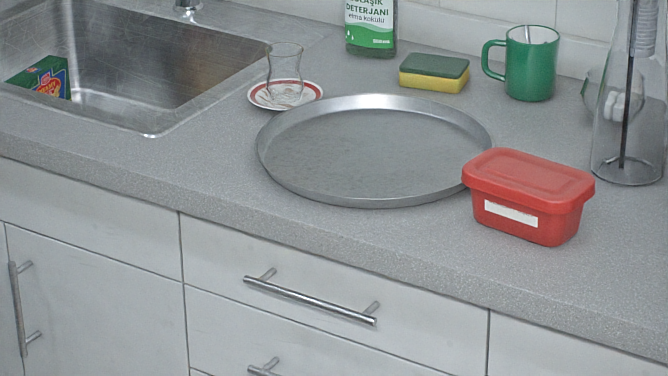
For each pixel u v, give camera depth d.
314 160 1.986
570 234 1.781
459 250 1.771
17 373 2.367
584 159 1.982
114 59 2.561
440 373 1.868
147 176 1.955
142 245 2.077
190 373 2.135
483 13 2.286
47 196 2.146
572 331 1.677
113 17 2.528
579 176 1.779
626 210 1.854
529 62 2.113
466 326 1.812
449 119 2.088
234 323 2.039
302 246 1.853
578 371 1.746
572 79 2.219
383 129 2.069
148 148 2.026
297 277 1.936
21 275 2.257
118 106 2.557
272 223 1.865
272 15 2.458
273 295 1.975
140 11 2.492
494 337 1.795
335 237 1.816
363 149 2.013
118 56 2.553
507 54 2.136
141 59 2.526
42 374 2.332
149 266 2.087
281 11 2.479
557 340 1.745
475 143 2.026
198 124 2.093
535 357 1.773
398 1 2.353
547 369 1.771
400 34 2.365
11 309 2.306
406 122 2.088
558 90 2.184
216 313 2.051
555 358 1.757
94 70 2.596
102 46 2.566
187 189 1.923
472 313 1.799
